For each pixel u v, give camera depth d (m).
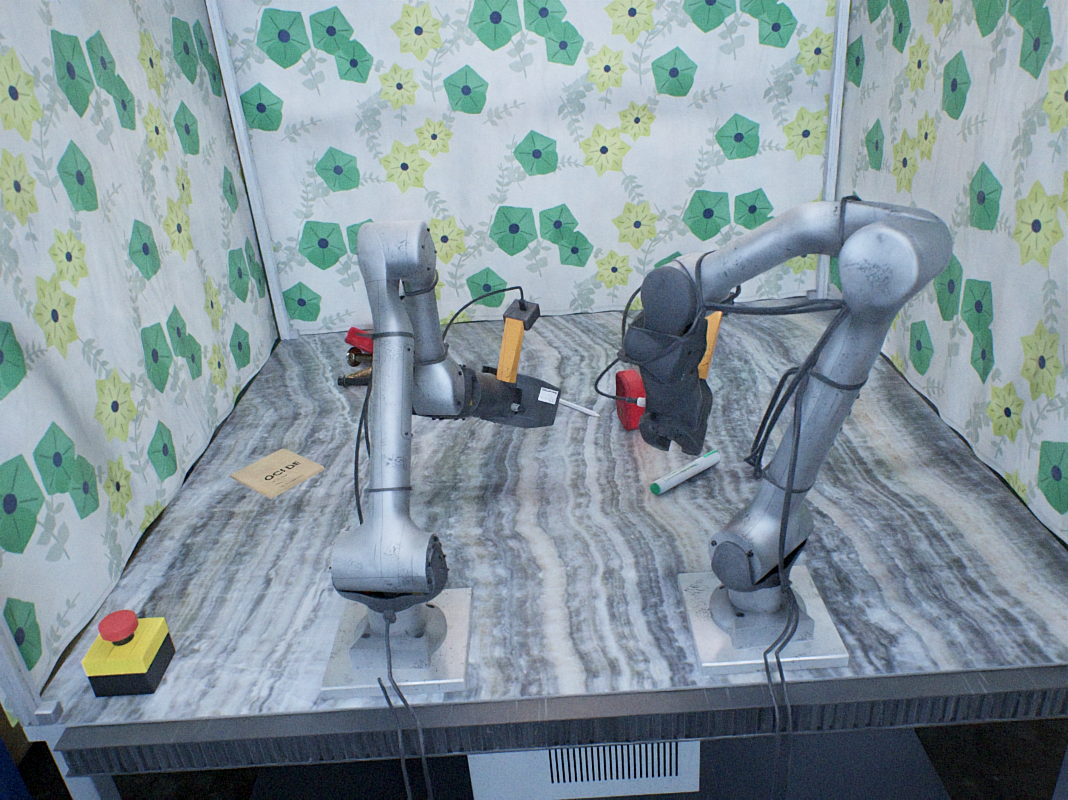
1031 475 1.118
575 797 1.455
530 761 1.415
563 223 1.823
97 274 1.152
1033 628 0.929
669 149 1.758
